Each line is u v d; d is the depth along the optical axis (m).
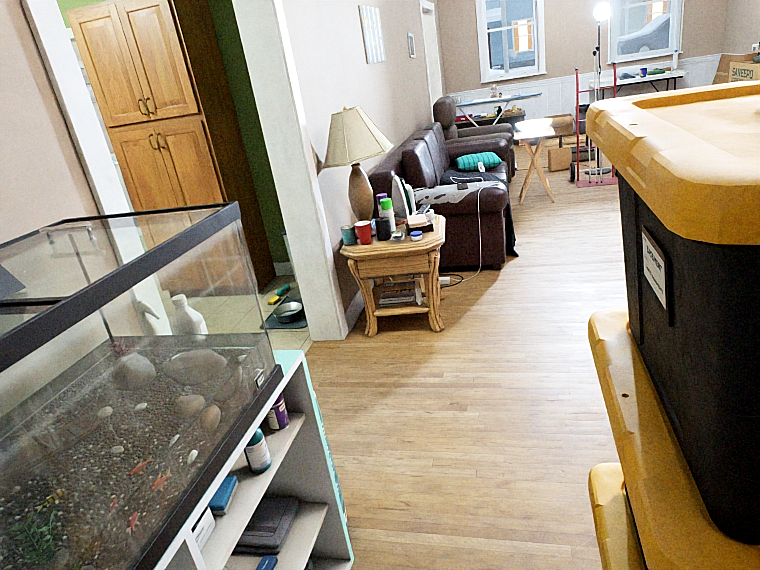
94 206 1.370
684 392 0.533
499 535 1.726
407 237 2.914
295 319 3.479
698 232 0.341
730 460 0.443
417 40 6.223
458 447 2.139
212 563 1.006
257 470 1.212
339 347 3.069
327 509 1.534
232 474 1.229
